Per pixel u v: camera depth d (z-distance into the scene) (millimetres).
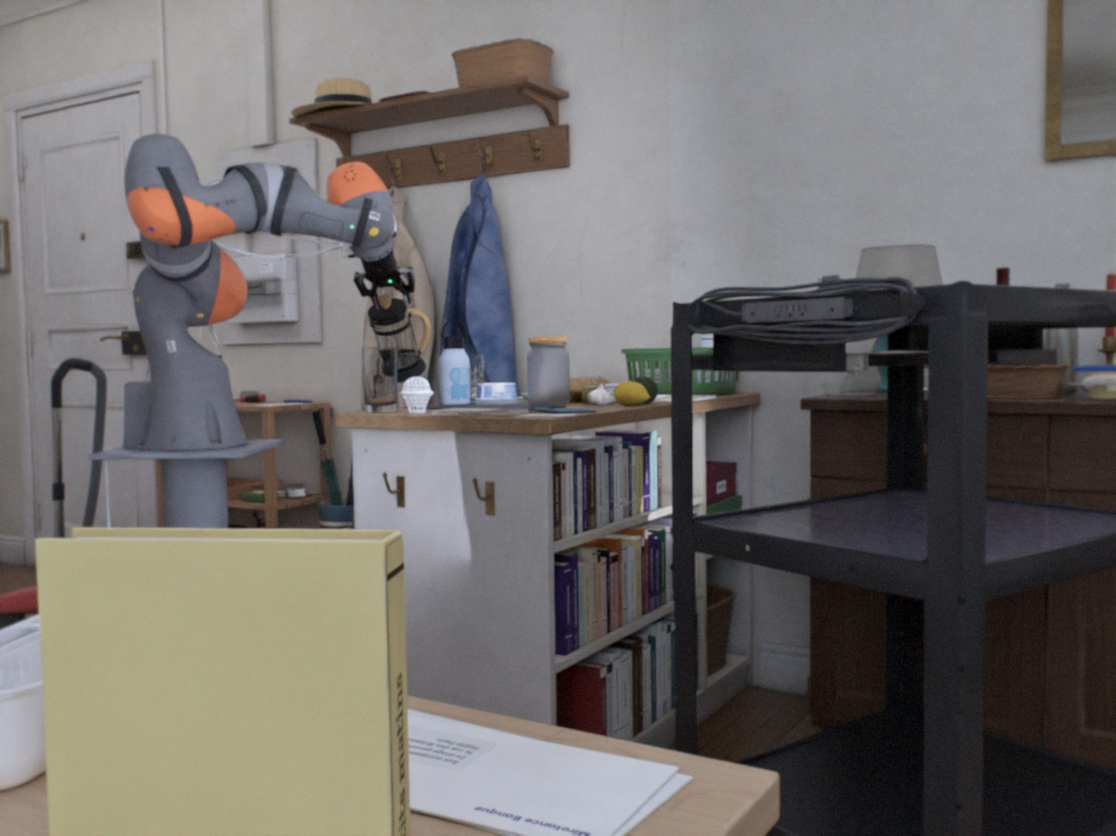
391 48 3520
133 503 4410
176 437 2257
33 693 570
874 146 2703
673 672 2525
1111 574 2062
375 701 328
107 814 342
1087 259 2461
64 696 341
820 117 2772
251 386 3980
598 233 3147
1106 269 2442
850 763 1929
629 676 2321
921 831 1654
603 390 2368
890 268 2445
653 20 3008
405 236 3428
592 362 3186
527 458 1999
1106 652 2075
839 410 2308
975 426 1362
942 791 1400
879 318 1450
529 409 2201
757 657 2962
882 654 2311
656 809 531
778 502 2901
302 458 3861
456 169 3385
